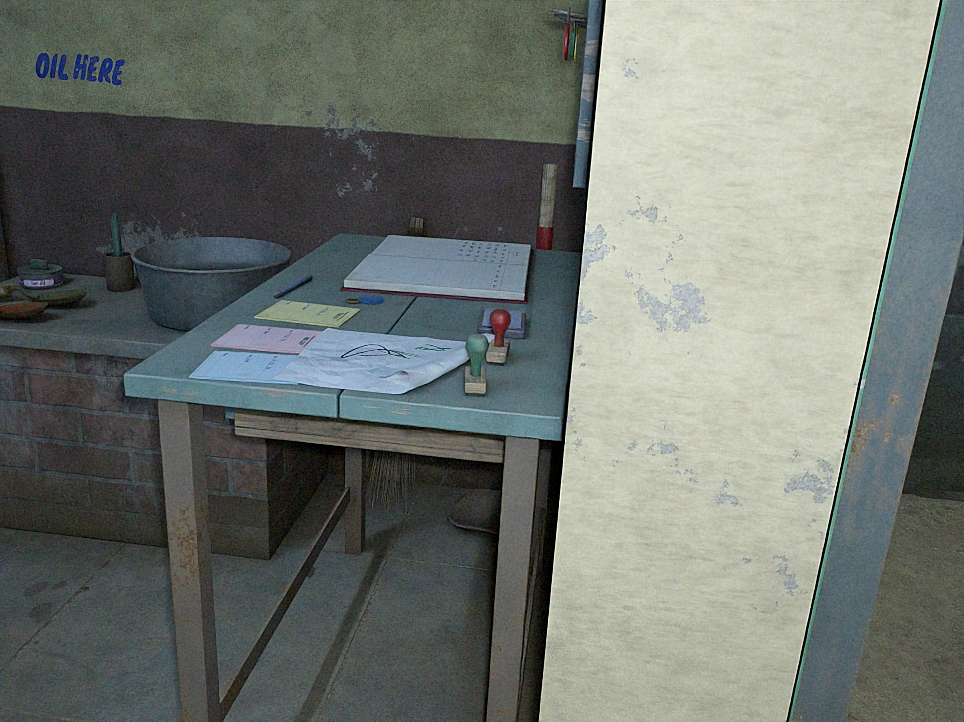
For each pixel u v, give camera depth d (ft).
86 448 6.495
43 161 7.398
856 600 2.474
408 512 7.427
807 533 2.419
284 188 7.195
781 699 2.606
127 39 6.966
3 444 6.582
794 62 2.034
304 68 6.855
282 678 5.392
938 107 2.030
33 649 5.522
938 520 7.803
